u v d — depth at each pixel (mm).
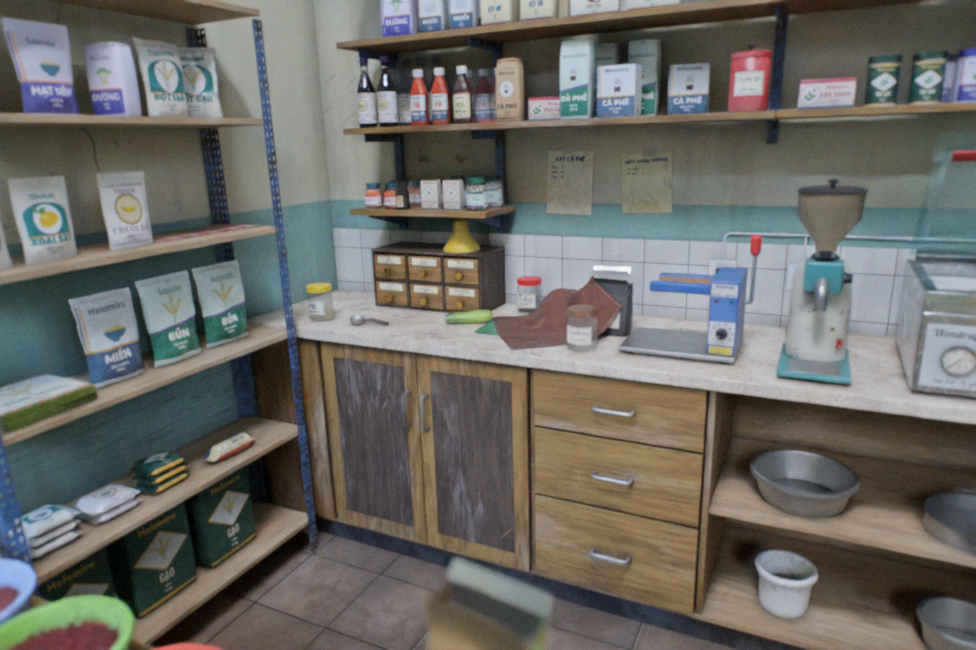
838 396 1634
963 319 1519
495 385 2076
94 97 1750
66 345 1912
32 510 1869
